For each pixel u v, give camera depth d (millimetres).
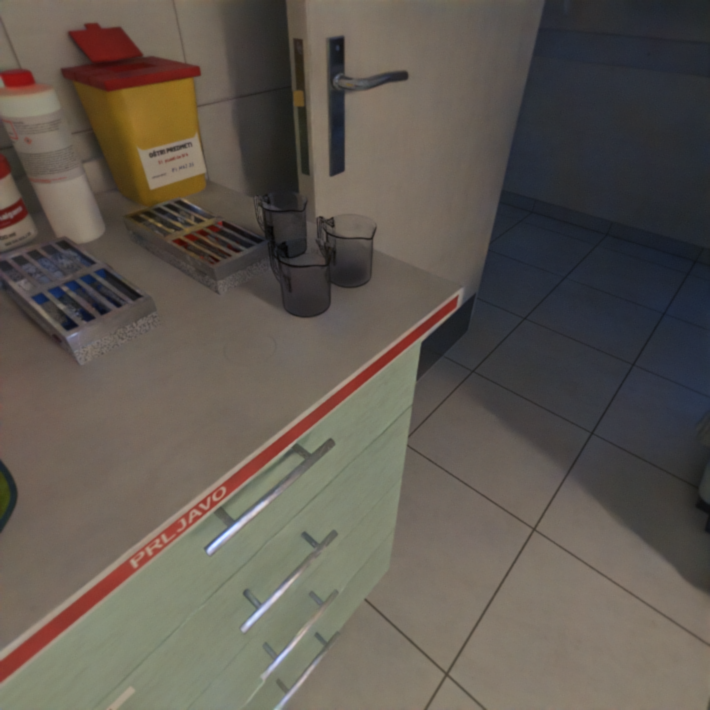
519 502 1321
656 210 2384
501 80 1189
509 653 1035
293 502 536
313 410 397
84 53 655
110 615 373
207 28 767
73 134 689
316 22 664
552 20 2276
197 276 535
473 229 1474
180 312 495
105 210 689
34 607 271
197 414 386
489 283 2203
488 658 1027
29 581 283
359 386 445
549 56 2345
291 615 705
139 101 604
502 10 1047
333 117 763
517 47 1180
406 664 1018
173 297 516
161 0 698
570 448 1467
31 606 272
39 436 367
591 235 2589
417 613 1097
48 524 311
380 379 569
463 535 1245
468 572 1170
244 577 526
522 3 1105
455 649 1040
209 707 619
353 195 907
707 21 1923
